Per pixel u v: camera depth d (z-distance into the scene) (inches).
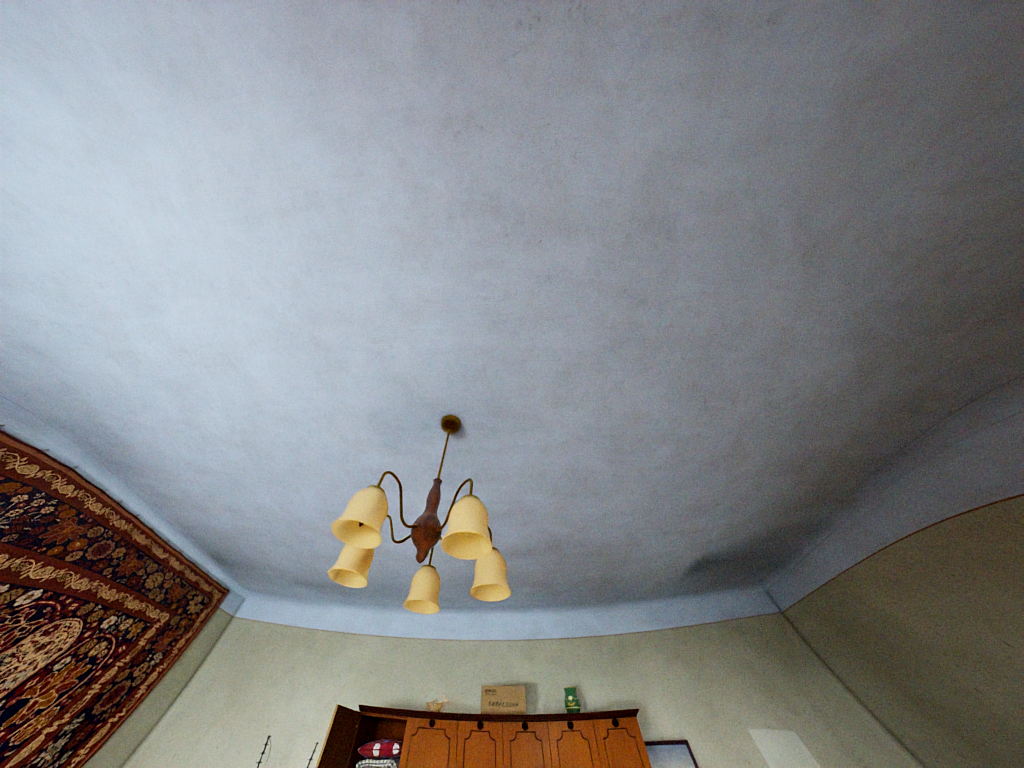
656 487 64.35
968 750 57.28
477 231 37.32
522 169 33.16
